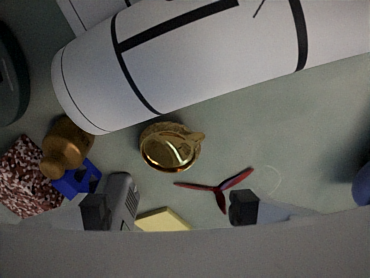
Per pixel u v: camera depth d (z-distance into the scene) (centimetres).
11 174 21.7
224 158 27.1
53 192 26.4
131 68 12.9
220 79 13.5
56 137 20.6
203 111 23.0
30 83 21.0
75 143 21.5
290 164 27.5
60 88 14.1
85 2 16.1
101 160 28.0
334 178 29.2
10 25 16.7
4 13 15.8
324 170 28.1
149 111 15.6
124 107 14.7
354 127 23.4
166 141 23.9
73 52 13.6
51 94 21.9
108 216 9.6
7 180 22.0
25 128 25.0
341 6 9.7
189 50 12.1
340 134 24.2
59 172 20.0
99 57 12.9
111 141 25.9
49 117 23.9
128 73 13.0
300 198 32.1
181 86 13.7
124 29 12.4
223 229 5.4
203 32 11.5
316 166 27.7
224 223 36.7
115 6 16.5
